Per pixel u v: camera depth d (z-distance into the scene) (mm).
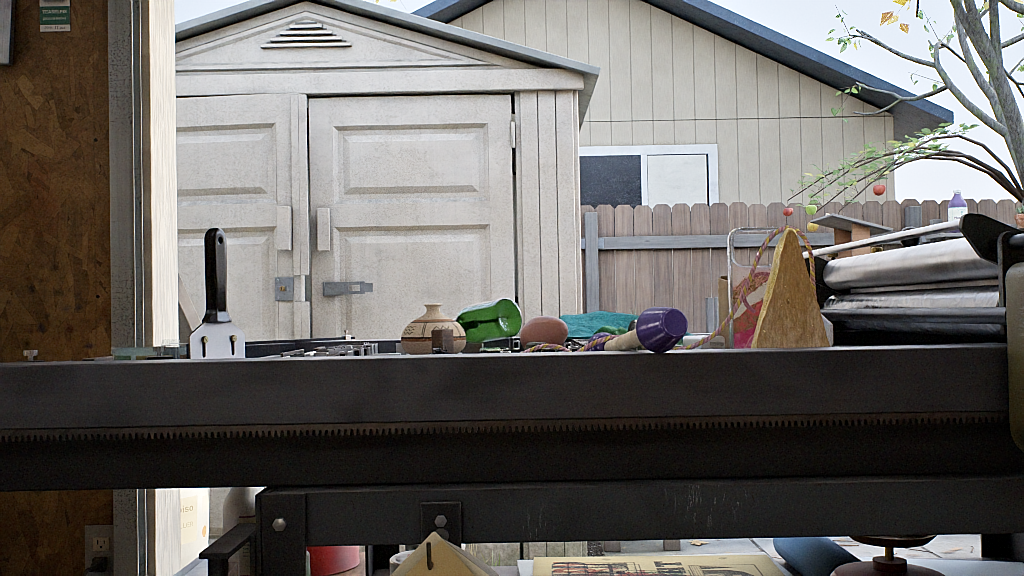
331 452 991
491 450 990
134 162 1940
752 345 1127
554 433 991
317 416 941
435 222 3343
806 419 943
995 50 6001
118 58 1903
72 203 1962
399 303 3339
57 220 1961
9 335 1957
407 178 3348
